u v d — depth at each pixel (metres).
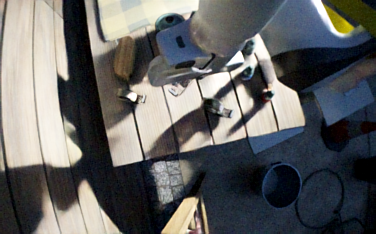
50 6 0.556
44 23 0.516
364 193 0.978
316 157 1.107
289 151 1.169
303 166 1.144
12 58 0.375
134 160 0.571
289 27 0.136
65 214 0.507
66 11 0.684
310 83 0.153
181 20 0.440
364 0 0.772
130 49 0.498
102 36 0.568
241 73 0.460
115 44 0.559
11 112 0.371
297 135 1.142
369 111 0.916
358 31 0.095
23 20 0.409
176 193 1.400
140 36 0.537
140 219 1.200
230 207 1.311
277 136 1.176
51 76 0.548
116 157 0.584
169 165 1.399
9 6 0.346
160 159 1.414
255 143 1.224
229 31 0.157
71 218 0.529
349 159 1.015
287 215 1.197
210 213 1.351
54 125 0.537
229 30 0.156
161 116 0.542
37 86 0.474
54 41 0.585
